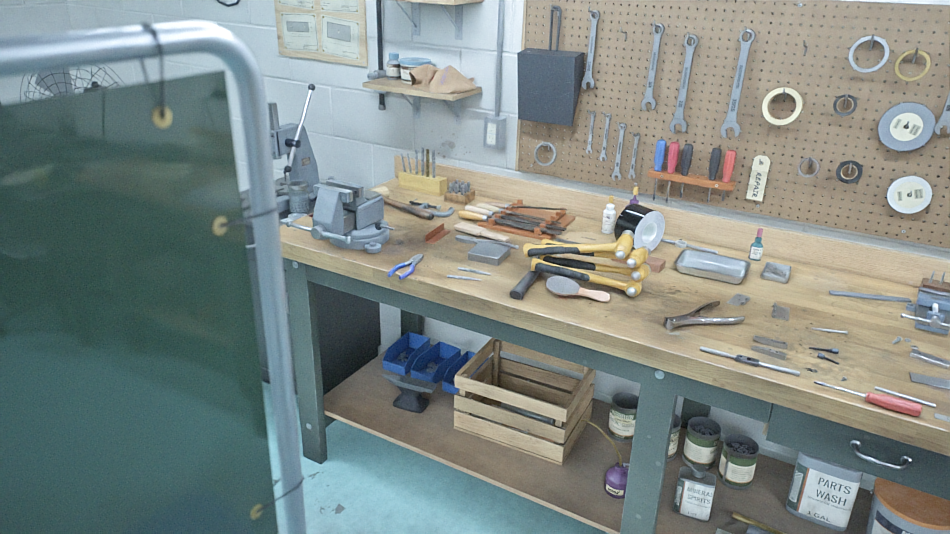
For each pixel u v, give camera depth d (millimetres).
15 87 3425
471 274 2051
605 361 1851
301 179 2865
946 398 1546
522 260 2150
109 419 551
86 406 531
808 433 1642
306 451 2652
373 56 2735
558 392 2594
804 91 2011
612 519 2124
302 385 2527
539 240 2298
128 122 507
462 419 2462
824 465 2057
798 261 2184
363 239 2192
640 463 1907
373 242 2188
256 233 644
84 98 477
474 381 2375
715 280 2054
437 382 2747
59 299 493
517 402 2323
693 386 1748
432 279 2015
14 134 444
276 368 700
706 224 2287
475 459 2351
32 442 501
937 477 1534
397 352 2901
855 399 1532
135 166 520
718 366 1641
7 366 474
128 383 558
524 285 1940
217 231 598
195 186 569
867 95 1940
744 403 1696
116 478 569
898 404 1485
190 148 557
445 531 2357
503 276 2044
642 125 2273
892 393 1550
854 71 1935
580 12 2249
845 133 1996
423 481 2569
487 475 2282
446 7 2507
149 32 499
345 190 2094
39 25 3456
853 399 1531
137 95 509
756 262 2178
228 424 664
